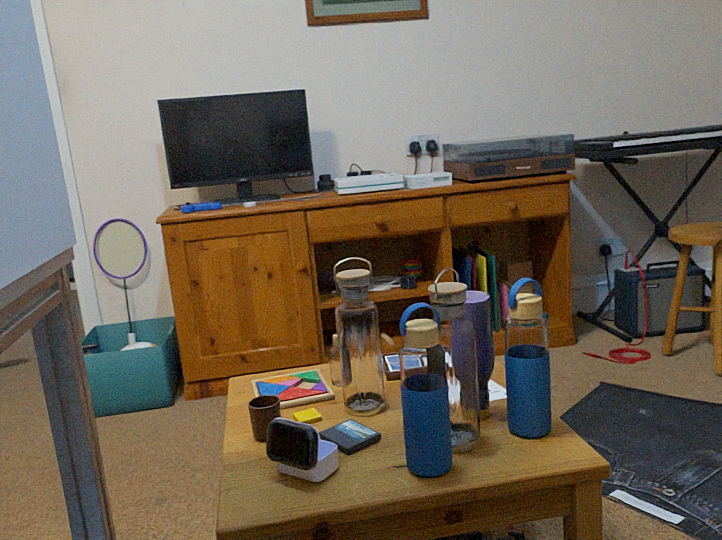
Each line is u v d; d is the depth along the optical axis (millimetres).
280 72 2613
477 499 883
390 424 1079
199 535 1583
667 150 2515
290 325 2411
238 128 2435
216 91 2588
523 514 924
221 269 2325
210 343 2373
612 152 2481
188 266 2310
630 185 2958
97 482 908
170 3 2498
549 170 2438
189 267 2312
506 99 2785
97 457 926
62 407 885
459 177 2512
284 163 2494
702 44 2878
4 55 708
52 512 1749
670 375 2261
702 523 1464
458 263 2649
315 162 2707
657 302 2600
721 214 3061
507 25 2723
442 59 2707
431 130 2759
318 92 2652
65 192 865
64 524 1687
